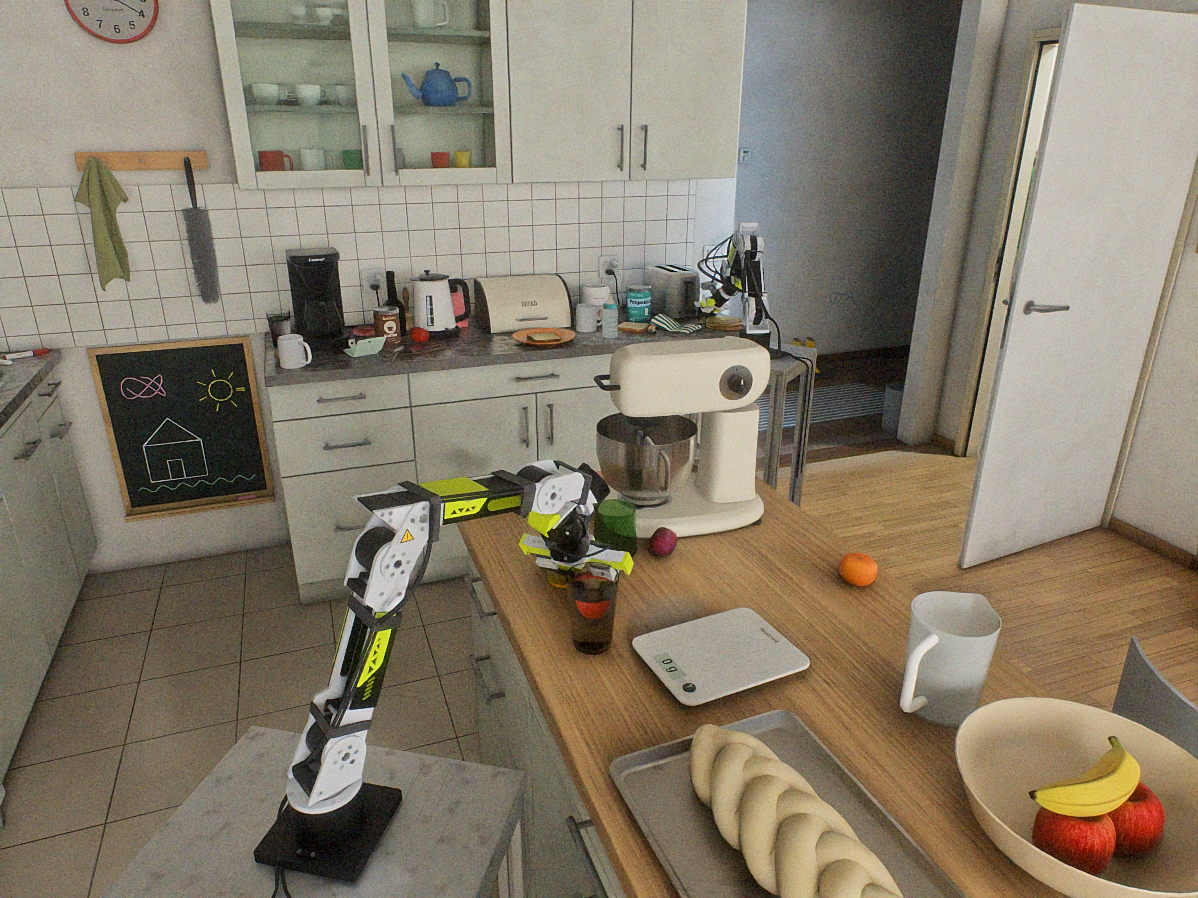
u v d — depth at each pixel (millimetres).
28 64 2572
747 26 4937
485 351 2838
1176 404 3220
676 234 3536
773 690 1151
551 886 1404
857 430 4696
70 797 2143
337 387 2693
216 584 3128
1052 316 2942
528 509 1124
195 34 2695
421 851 1060
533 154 2870
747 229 2845
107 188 2660
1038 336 2945
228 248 2947
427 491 1021
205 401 3104
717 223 3593
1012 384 2973
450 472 2942
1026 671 2640
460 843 1072
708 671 1162
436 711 2457
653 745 1049
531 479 1148
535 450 3030
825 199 5546
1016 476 3177
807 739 1045
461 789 1159
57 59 2593
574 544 1225
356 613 1031
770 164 5312
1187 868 853
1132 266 3052
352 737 1032
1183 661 2691
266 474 3278
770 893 847
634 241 3480
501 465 3003
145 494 3148
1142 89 2746
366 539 1014
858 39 5217
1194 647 2762
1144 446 3367
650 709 1113
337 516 2852
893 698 1135
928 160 5722
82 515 3008
